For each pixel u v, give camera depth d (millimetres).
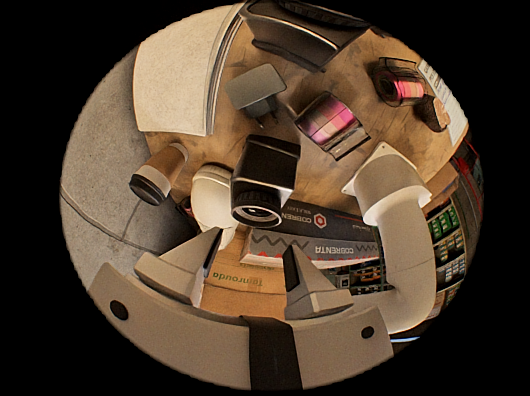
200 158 195
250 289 359
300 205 266
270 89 85
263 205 116
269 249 191
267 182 116
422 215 87
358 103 97
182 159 167
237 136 159
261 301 334
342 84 83
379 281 1683
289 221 236
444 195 449
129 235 151
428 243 63
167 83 66
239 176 112
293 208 257
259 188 124
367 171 159
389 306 59
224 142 168
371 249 243
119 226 122
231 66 76
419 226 81
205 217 207
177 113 104
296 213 251
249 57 68
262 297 346
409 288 52
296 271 58
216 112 128
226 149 179
